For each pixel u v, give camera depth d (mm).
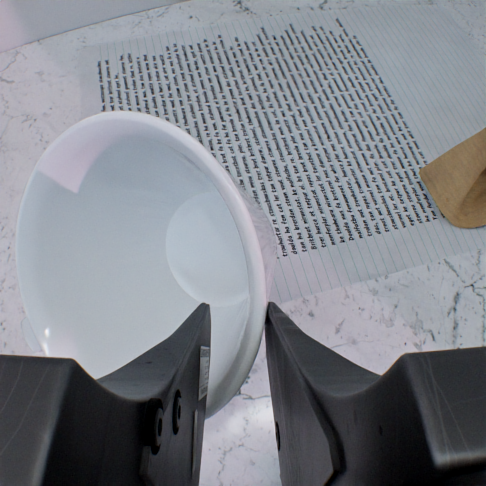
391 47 434
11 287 316
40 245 171
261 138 377
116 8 434
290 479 97
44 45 426
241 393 290
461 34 453
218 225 201
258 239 122
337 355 92
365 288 323
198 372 112
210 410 133
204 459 271
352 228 343
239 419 283
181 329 113
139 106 390
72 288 181
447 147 381
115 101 392
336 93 402
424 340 307
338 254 334
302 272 327
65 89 399
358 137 381
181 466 85
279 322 119
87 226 183
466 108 403
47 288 174
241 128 381
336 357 91
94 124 141
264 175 361
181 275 213
